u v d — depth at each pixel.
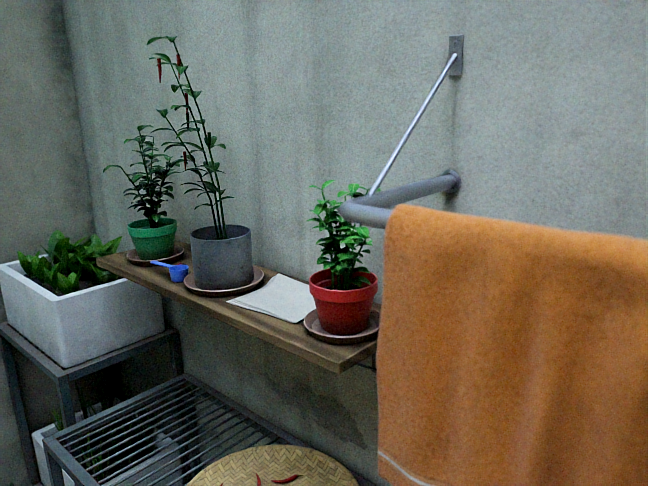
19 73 1.688
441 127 0.896
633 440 0.485
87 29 1.664
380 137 0.987
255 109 1.208
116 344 1.554
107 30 1.582
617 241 0.476
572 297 0.503
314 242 1.172
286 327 0.976
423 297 0.613
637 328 0.463
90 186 1.907
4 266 1.694
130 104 1.585
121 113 1.635
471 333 0.587
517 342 0.554
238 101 1.242
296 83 1.103
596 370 0.508
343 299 0.886
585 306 0.501
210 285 1.135
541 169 0.798
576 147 0.757
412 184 0.816
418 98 0.914
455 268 0.583
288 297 1.105
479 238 0.555
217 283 1.132
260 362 1.418
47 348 1.519
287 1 1.070
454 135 0.883
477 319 0.575
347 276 0.906
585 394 0.521
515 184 0.830
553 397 0.532
